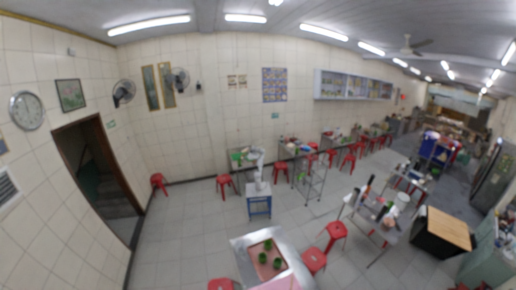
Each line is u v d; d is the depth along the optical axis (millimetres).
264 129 3557
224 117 3103
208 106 2835
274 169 3524
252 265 1125
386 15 1203
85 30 877
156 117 2575
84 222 914
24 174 363
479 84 1928
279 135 3776
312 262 1336
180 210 2577
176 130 2835
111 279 937
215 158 3347
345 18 1616
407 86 5344
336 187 3091
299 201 2805
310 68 3304
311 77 3415
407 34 1486
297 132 3939
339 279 1381
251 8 1556
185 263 1638
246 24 2124
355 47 3093
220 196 2995
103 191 2267
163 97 2467
